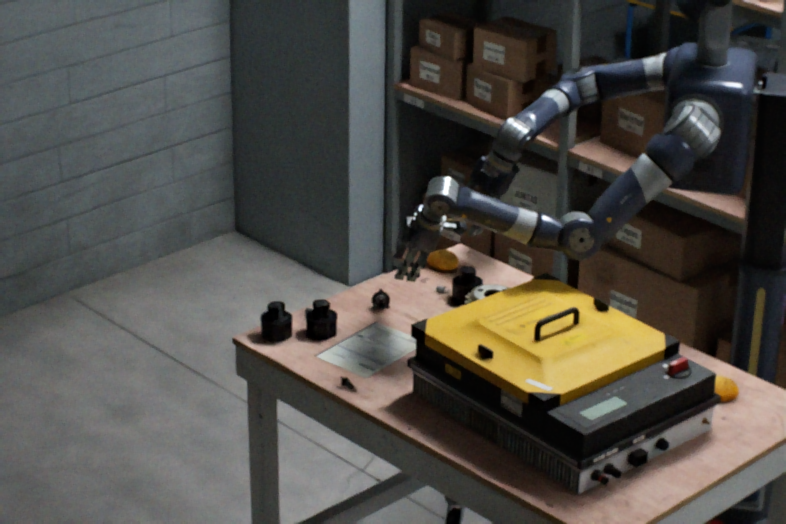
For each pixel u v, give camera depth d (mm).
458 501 3668
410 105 6033
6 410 5365
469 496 3637
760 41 6098
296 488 5019
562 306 3849
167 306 5978
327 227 6109
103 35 5812
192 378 5557
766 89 4054
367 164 5983
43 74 5698
